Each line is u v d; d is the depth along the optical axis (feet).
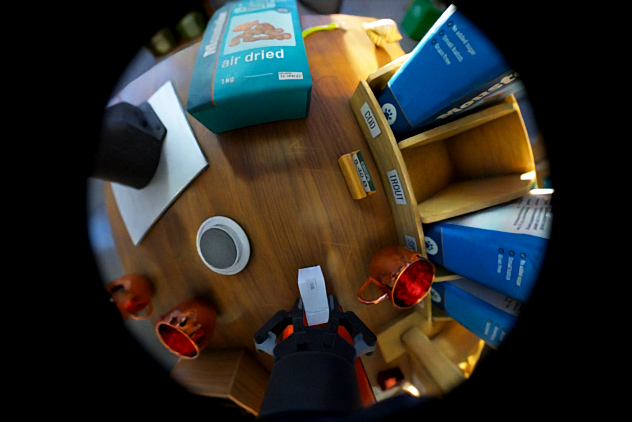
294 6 0.499
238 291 0.720
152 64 2.335
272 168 0.761
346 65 0.833
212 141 0.710
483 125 0.550
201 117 0.505
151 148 0.547
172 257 0.656
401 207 0.737
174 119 0.636
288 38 0.486
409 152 0.833
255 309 0.730
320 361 0.223
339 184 0.811
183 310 0.474
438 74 0.315
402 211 0.739
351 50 0.844
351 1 3.464
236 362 0.560
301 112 0.698
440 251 0.602
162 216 0.651
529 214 0.249
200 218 0.697
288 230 0.769
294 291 0.767
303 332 0.374
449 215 0.547
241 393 0.392
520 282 0.202
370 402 0.206
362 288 0.667
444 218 0.563
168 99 0.621
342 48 0.834
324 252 0.795
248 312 0.723
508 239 0.262
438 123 0.552
